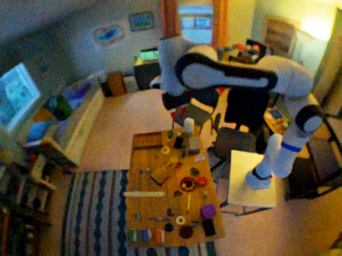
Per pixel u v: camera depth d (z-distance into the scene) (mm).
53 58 1924
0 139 780
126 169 1728
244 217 1170
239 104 1251
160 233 551
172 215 687
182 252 991
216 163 1698
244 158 892
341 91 1259
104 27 1997
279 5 1146
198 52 240
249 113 1252
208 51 272
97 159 1871
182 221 658
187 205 732
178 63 259
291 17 1072
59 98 1603
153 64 2642
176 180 853
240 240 997
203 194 758
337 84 1446
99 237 1078
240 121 1380
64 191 1470
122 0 1628
